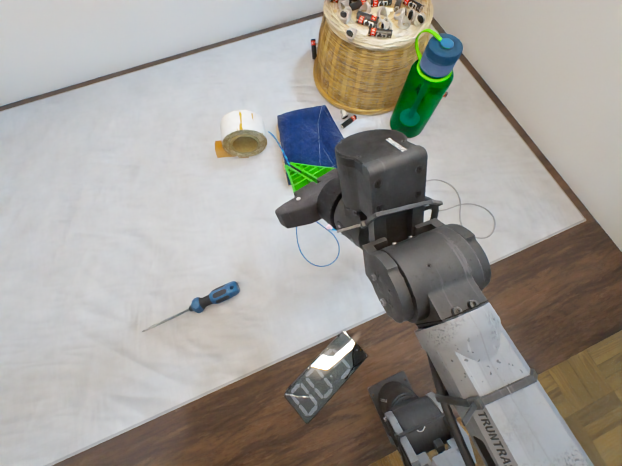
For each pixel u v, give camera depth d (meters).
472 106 0.717
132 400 0.500
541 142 0.665
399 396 0.432
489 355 0.160
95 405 0.498
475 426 0.156
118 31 0.673
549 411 0.148
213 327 0.541
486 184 0.644
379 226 0.210
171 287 0.566
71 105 0.717
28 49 0.634
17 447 0.477
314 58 0.757
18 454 0.474
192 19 0.713
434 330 0.170
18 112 0.709
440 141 0.682
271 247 0.594
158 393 0.504
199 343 0.532
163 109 0.713
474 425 0.157
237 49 0.781
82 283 0.568
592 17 0.496
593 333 0.539
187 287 0.566
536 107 0.646
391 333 0.539
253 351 0.527
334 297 0.560
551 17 0.553
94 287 0.566
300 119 0.634
